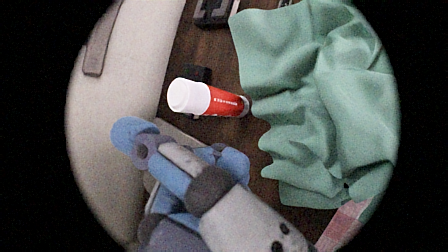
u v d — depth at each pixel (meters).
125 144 0.055
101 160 0.246
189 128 0.259
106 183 0.265
